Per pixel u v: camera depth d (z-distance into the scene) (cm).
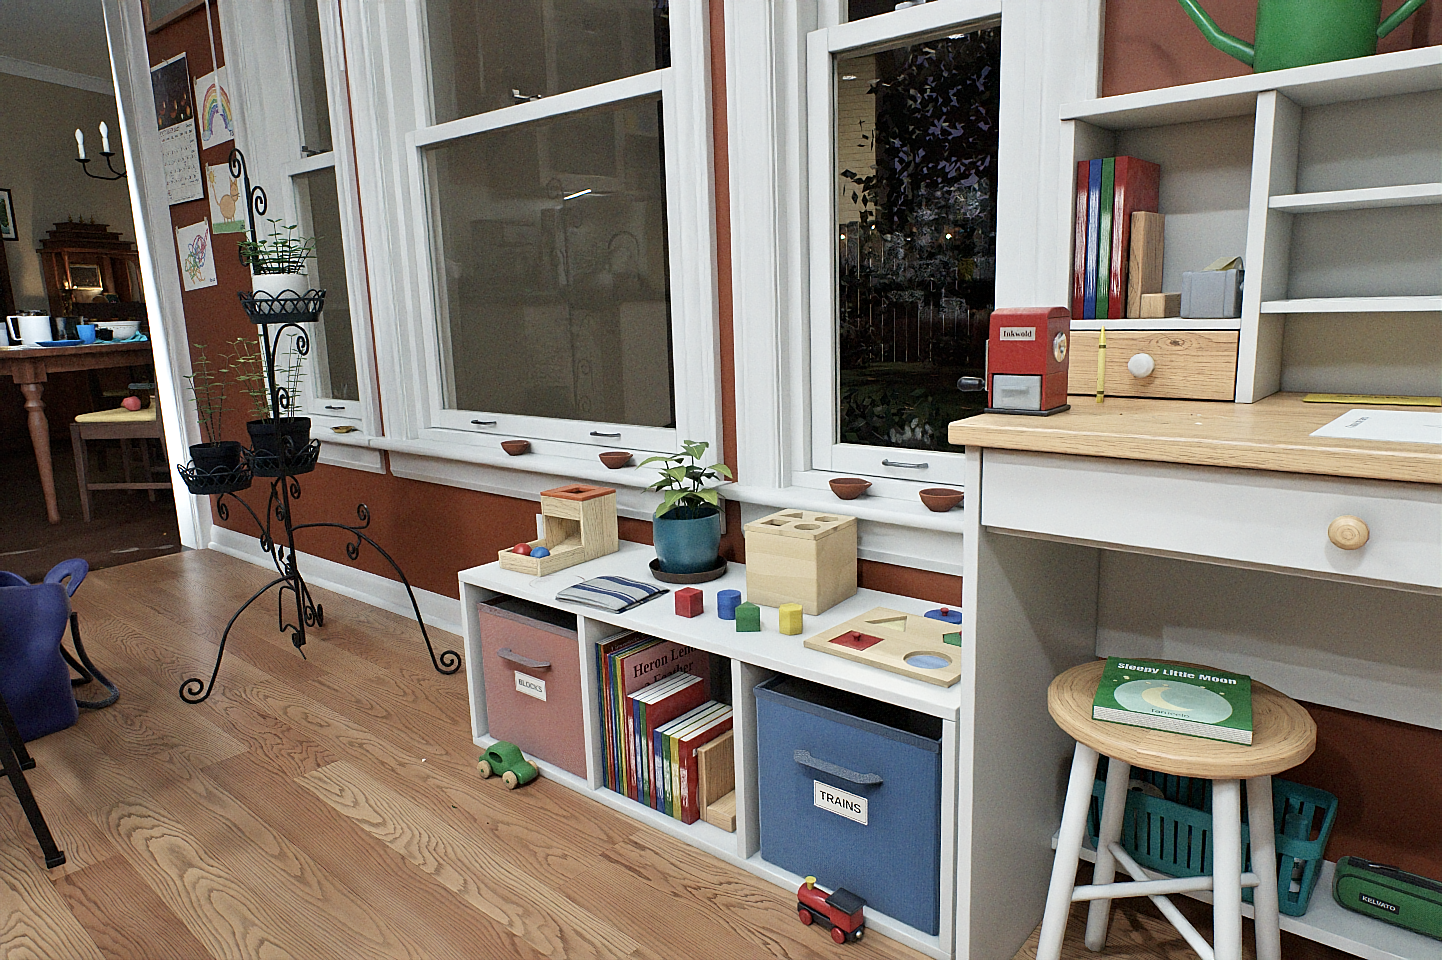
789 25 164.2
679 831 155.6
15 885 149.6
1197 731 96.4
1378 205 106.4
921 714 159.2
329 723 204.5
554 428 227.5
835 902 129.6
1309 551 83.5
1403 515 78.6
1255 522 85.9
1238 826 95.5
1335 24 99.4
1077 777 105.0
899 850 129.1
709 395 184.2
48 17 577.6
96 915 141.4
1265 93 102.5
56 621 204.5
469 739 194.8
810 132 167.8
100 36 620.4
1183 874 121.8
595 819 163.1
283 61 287.6
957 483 160.7
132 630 269.3
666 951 129.6
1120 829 120.5
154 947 133.9
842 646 137.1
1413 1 98.4
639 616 156.0
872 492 169.3
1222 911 96.2
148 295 348.3
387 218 249.9
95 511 436.4
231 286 317.1
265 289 204.5
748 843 146.8
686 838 154.7
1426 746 119.2
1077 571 130.0
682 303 186.6
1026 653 118.6
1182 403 110.9
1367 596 116.0
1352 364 114.4
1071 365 121.0
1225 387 109.9
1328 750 126.5
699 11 170.4
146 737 200.7
